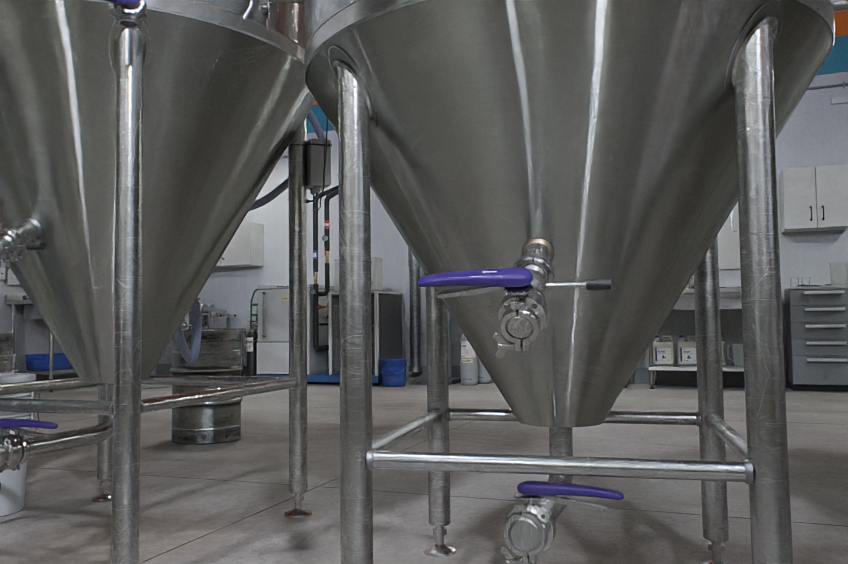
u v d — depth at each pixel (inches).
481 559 79.18
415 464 54.13
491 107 51.22
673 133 51.63
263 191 360.44
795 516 95.50
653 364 274.93
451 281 47.87
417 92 53.18
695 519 94.31
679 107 50.79
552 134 51.09
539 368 60.34
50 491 115.35
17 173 76.30
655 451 143.28
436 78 51.83
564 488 52.80
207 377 103.96
